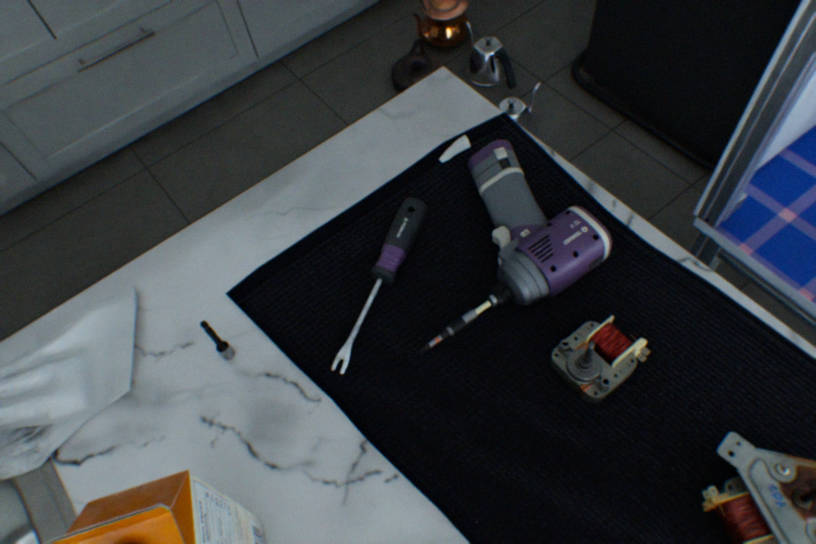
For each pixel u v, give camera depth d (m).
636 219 0.719
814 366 0.609
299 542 0.570
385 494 0.584
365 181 0.782
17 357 0.687
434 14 2.156
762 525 0.511
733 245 0.879
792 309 0.873
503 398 0.617
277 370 0.659
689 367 0.619
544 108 2.075
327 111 2.155
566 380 0.610
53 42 1.716
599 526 0.546
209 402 0.647
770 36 1.514
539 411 0.608
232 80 2.243
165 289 0.723
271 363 0.663
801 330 1.604
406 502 0.579
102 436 0.638
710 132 1.823
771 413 0.590
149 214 1.982
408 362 0.643
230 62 2.102
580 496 0.565
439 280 0.694
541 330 0.653
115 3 1.759
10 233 1.988
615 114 2.034
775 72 0.681
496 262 0.700
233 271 0.728
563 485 0.572
